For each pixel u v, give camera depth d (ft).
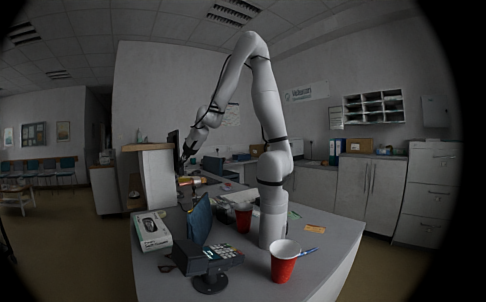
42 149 8.994
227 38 7.736
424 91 2.653
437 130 2.349
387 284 1.720
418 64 2.615
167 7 4.924
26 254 2.181
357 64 4.998
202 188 4.101
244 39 1.626
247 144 10.156
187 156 2.527
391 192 3.277
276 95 1.601
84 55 6.672
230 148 9.521
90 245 4.223
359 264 2.889
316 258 1.280
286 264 1.009
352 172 4.595
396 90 3.300
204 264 0.975
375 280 2.069
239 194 3.513
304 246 1.527
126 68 6.777
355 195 4.447
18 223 3.428
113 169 6.786
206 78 8.913
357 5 3.663
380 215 3.520
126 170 6.993
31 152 8.312
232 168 9.779
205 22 6.249
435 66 1.954
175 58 7.983
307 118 7.713
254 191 3.645
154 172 2.792
